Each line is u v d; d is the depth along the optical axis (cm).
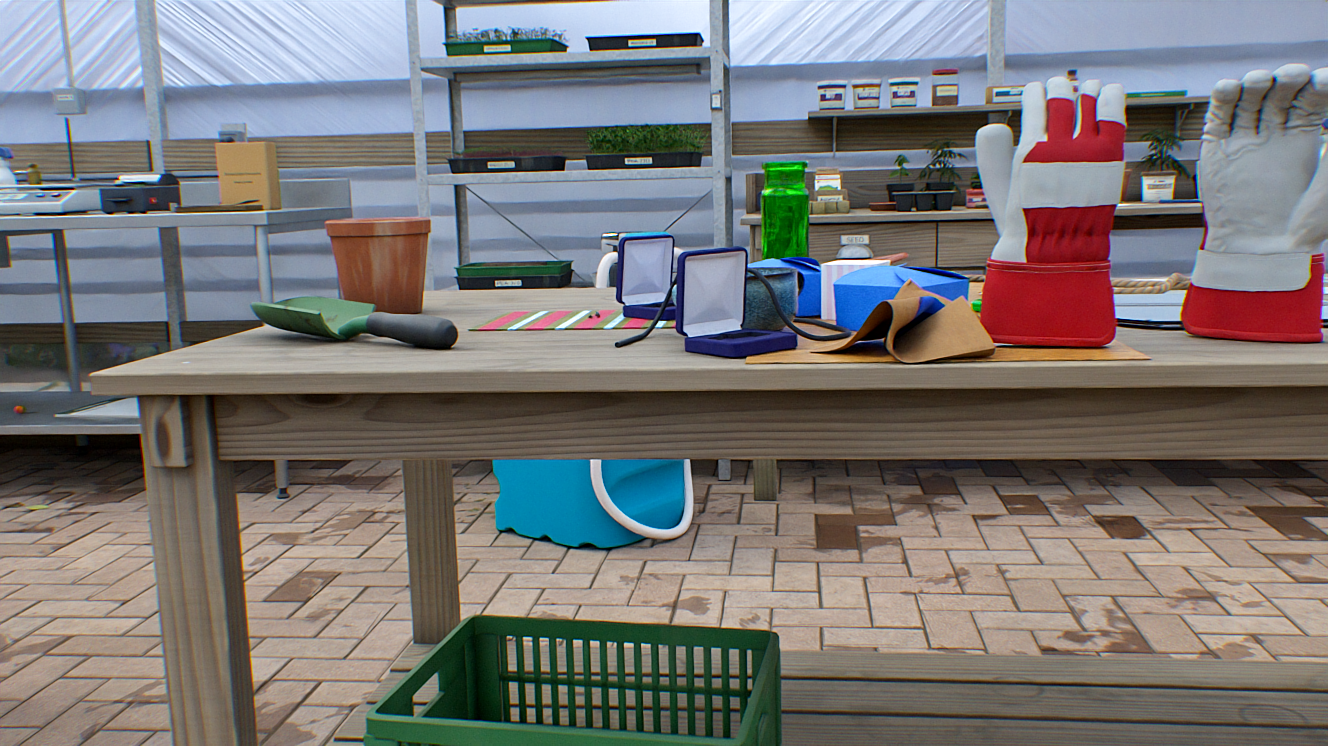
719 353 107.1
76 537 341.1
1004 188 107.6
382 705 126.1
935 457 104.7
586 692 149.6
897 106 391.6
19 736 216.4
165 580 113.7
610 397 107.0
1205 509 338.2
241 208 372.5
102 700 230.6
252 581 298.1
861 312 120.3
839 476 386.3
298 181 426.4
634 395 106.8
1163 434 102.2
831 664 174.9
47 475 418.7
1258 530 316.9
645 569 298.3
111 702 230.3
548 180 373.5
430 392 104.9
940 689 165.6
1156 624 253.6
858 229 340.6
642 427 107.2
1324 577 280.0
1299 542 306.3
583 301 161.9
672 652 146.2
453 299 169.9
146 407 109.3
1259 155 105.5
